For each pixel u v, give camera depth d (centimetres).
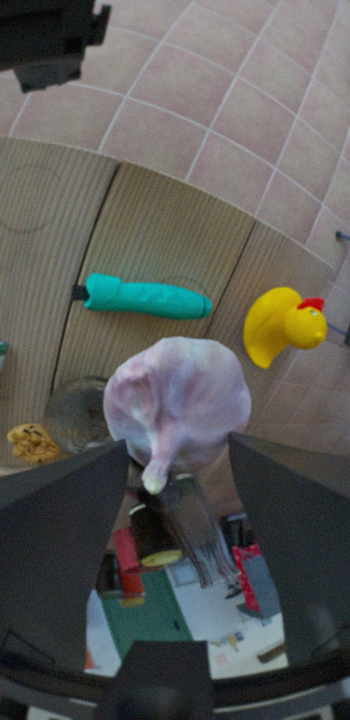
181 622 220.4
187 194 24.0
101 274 26.1
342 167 106.6
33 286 24.4
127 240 25.0
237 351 36.6
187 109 78.3
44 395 31.2
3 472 33.8
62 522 5.0
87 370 31.3
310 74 70.1
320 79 71.9
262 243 29.2
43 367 29.3
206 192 24.4
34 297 25.1
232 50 60.6
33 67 9.2
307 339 27.1
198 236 26.8
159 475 7.1
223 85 73.1
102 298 24.4
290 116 86.1
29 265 23.2
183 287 29.5
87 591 5.3
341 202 119.1
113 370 32.4
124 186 22.0
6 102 55.5
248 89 75.4
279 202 111.9
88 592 5.3
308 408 209.5
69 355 29.6
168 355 9.6
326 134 93.8
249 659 179.0
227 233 27.4
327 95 78.6
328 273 34.3
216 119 83.2
